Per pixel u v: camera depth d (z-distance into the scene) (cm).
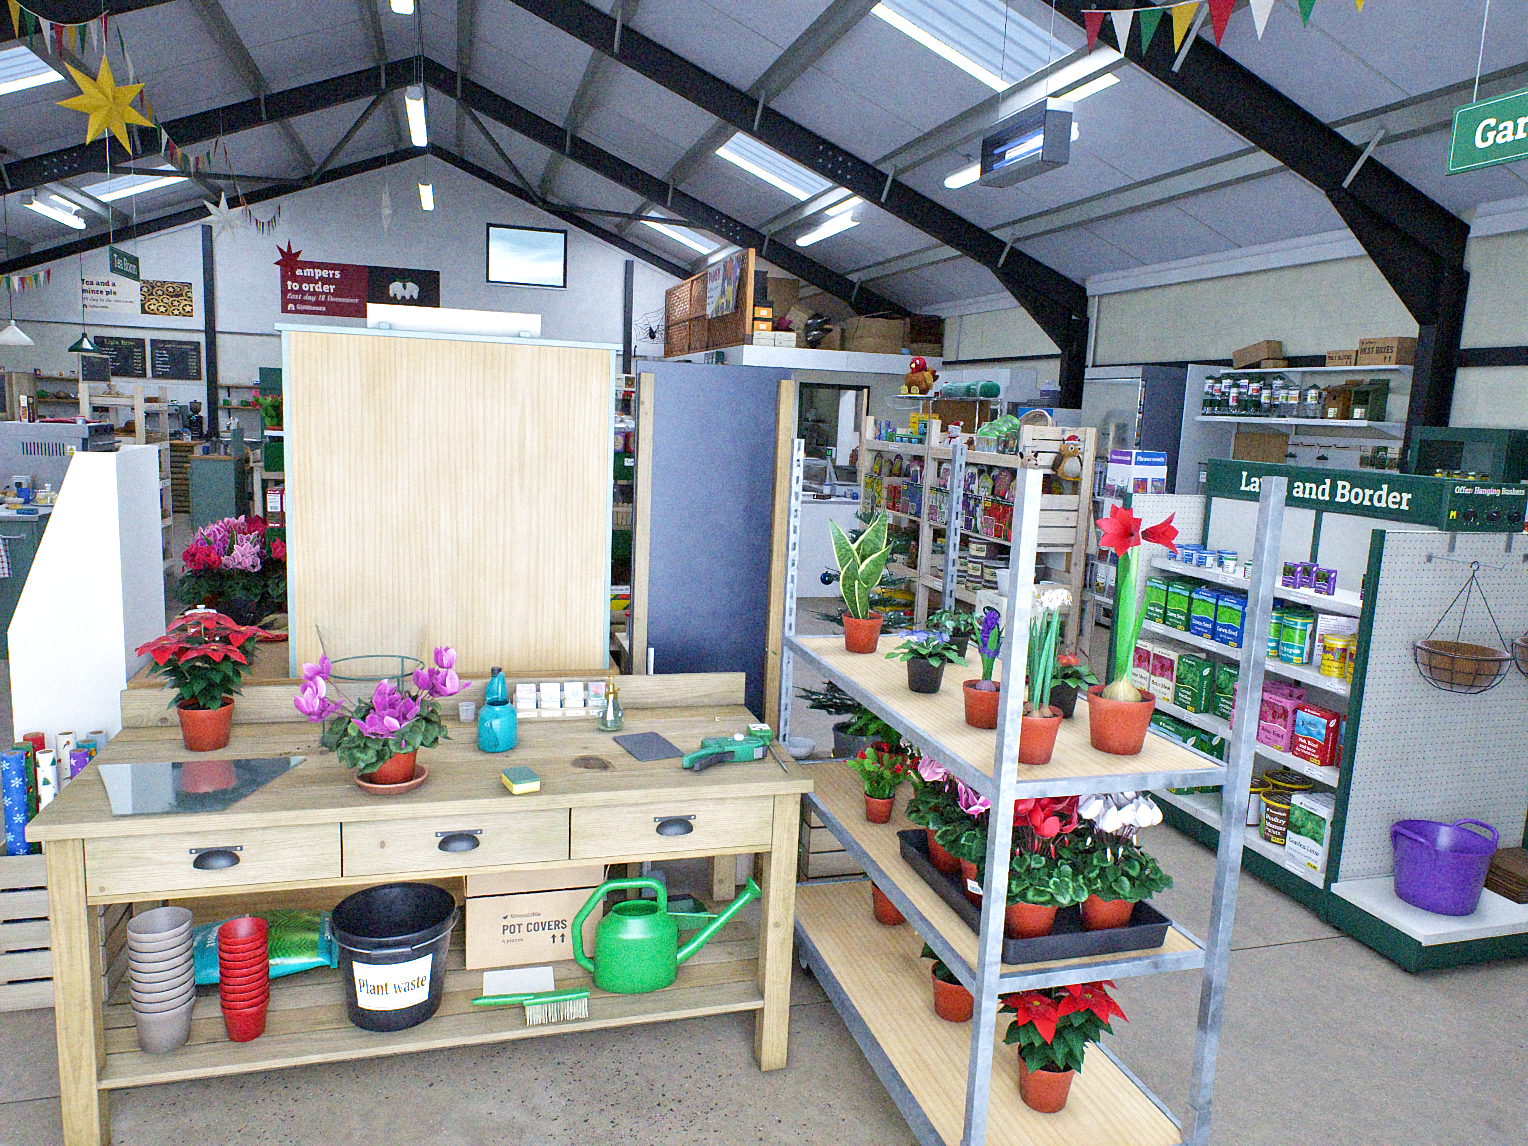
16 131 1042.6
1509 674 373.7
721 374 339.9
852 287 1365.7
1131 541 212.2
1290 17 544.2
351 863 232.6
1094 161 789.8
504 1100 255.1
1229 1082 275.0
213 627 261.7
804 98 896.7
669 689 313.5
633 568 341.0
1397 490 386.3
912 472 761.0
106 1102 231.2
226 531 517.2
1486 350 632.1
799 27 776.3
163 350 1535.5
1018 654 189.0
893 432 795.7
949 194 972.1
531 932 279.0
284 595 483.6
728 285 1327.2
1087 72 652.5
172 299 1529.8
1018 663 189.3
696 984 273.8
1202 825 431.1
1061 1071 228.2
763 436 347.2
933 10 694.9
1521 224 606.7
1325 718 379.1
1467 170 407.4
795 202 1183.6
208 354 1545.9
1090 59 649.4
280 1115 246.2
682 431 339.3
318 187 1557.9
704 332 1468.1
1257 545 202.8
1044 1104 228.7
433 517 310.3
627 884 269.4
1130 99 684.9
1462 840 359.1
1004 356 1181.1
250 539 508.2
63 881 216.6
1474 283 642.7
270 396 505.6
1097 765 211.3
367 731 224.4
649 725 296.0
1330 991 322.1
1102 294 1005.6
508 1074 265.0
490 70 1173.9
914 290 1331.8
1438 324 651.7
